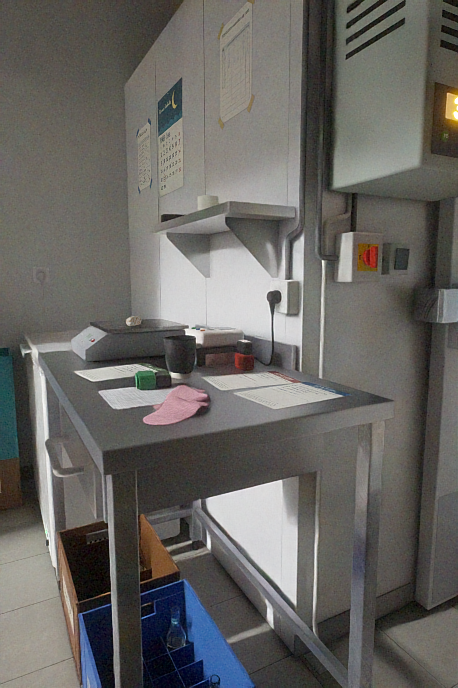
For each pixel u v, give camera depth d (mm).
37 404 1862
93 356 1345
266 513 1460
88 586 1554
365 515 962
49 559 1840
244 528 1603
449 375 1431
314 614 1359
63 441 972
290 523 1339
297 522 1307
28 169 2382
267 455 872
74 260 2545
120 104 2555
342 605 1436
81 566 1624
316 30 1130
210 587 1673
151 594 1274
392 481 1473
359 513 978
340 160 1150
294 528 1322
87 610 1241
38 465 2060
